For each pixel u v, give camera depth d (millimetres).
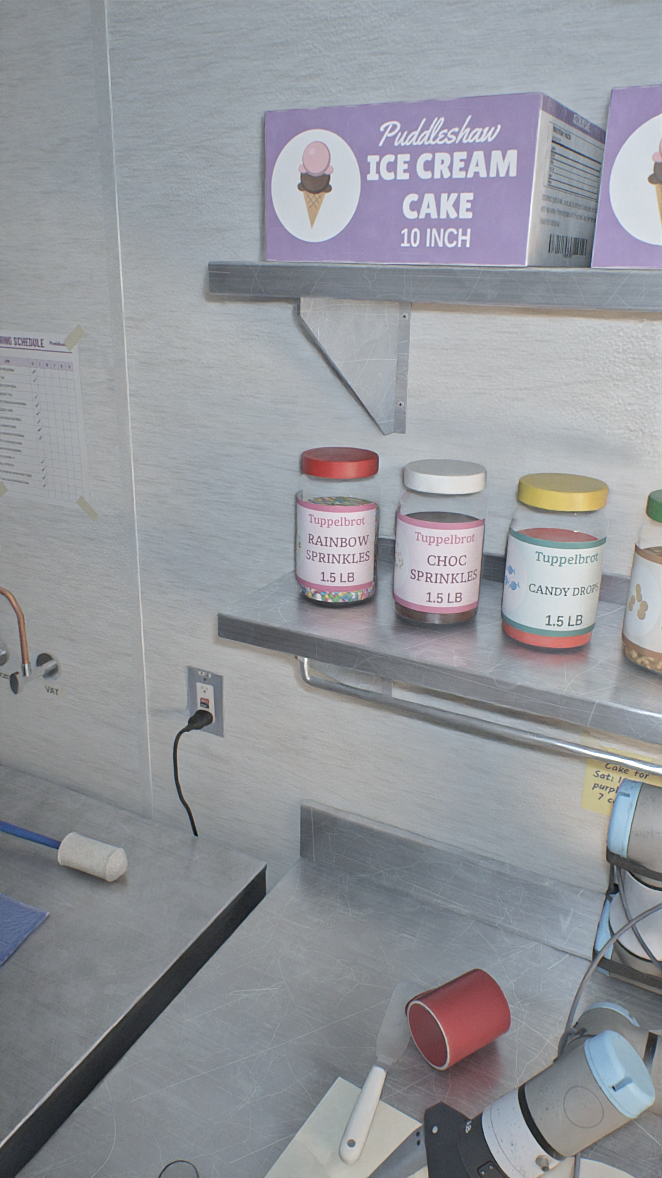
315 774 1379
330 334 942
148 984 1158
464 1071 1043
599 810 1165
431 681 901
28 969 1178
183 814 1550
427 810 1299
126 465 1367
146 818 1502
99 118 1204
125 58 1161
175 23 1114
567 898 1200
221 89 1111
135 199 1219
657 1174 929
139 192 1212
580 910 1196
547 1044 1081
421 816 1307
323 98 1054
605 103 917
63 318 1342
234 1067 1041
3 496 1522
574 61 919
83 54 1189
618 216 692
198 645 1413
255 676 1377
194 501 1329
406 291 790
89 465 1407
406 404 1120
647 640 868
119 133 1199
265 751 1414
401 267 786
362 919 1281
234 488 1287
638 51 890
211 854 1415
